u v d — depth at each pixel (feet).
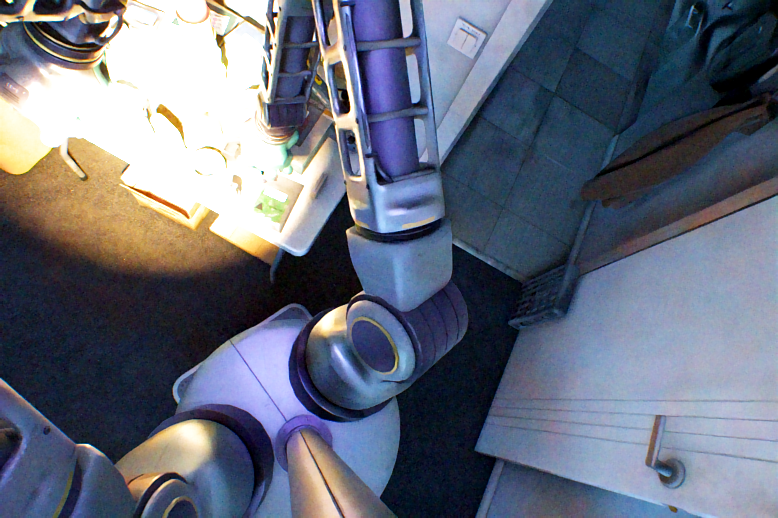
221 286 6.170
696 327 3.752
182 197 6.388
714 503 2.846
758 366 3.062
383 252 1.573
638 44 9.860
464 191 7.611
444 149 5.082
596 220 7.580
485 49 3.729
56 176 6.065
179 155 3.963
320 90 4.046
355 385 1.937
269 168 3.171
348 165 1.630
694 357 3.606
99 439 5.305
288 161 3.214
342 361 1.952
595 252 7.011
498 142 8.102
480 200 7.637
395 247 1.531
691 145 5.388
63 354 5.471
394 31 1.410
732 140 5.326
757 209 3.820
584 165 8.441
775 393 2.859
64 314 5.602
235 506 1.777
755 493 2.656
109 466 1.238
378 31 1.383
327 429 2.224
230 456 1.846
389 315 1.661
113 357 5.594
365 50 1.378
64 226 5.904
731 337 3.384
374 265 1.639
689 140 5.385
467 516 6.066
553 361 5.602
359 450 2.253
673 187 5.956
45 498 1.015
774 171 4.450
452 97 4.432
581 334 5.335
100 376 5.499
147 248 6.079
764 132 4.885
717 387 3.268
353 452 2.244
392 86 1.445
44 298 5.600
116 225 6.068
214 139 2.999
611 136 8.835
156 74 4.258
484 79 3.995
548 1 3.353
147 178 6.061
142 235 6.113
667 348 3.930
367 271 1.682
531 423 5.315
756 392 2.978
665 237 4.989
